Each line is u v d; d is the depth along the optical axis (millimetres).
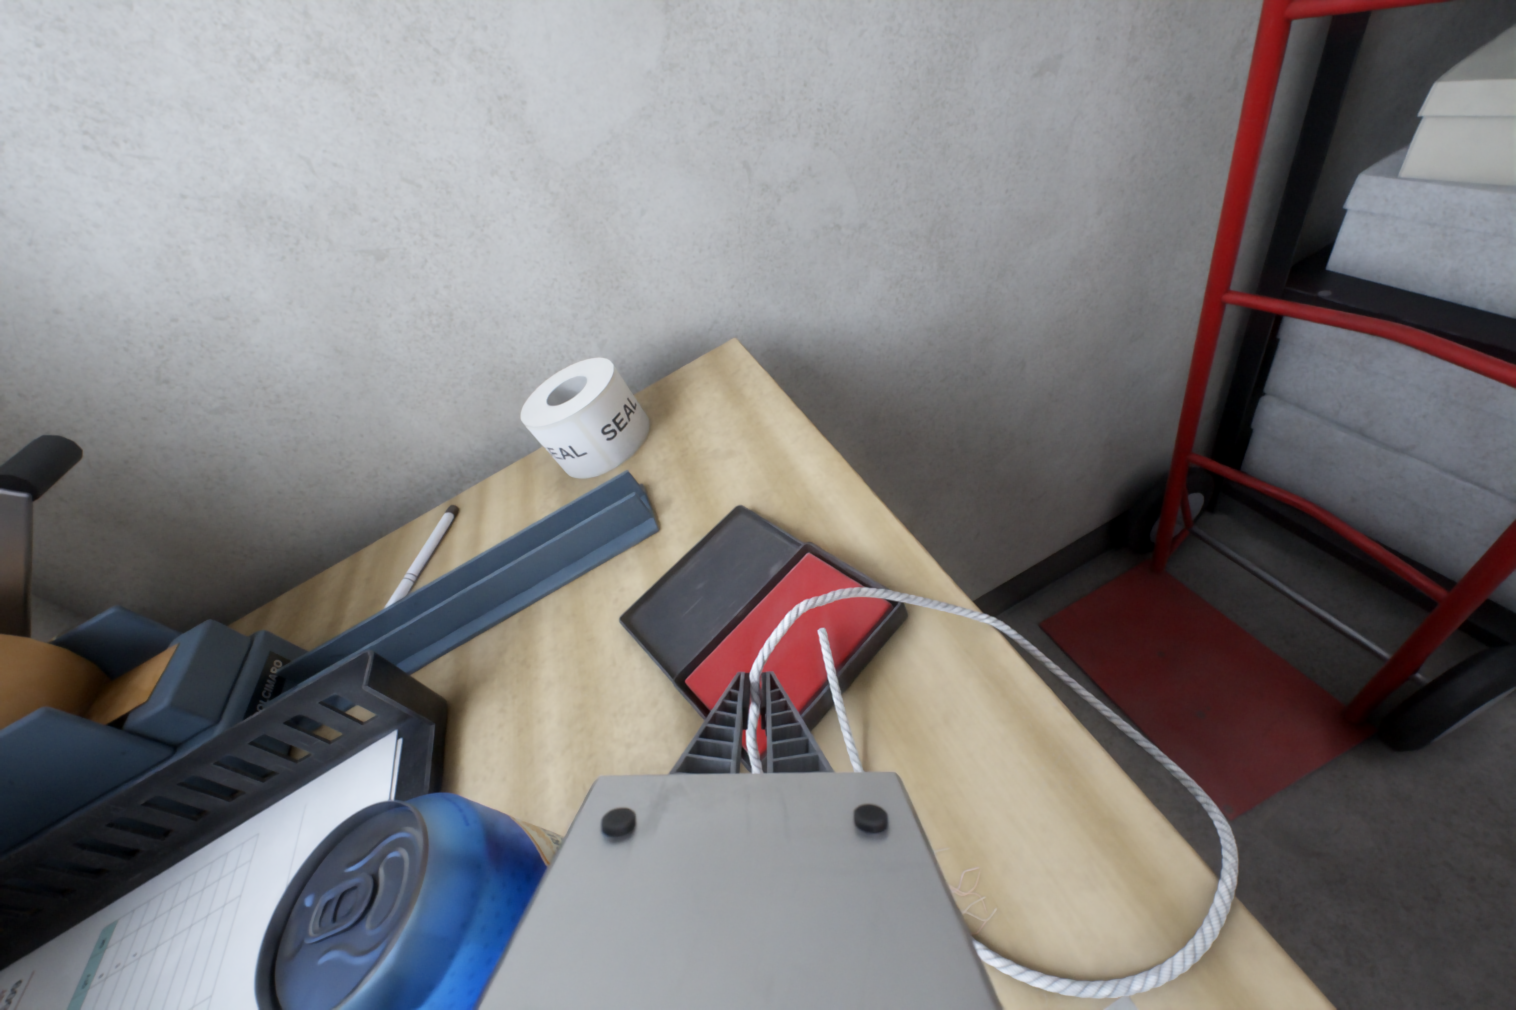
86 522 487
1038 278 704
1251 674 951
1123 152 642
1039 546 1090
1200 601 1056
